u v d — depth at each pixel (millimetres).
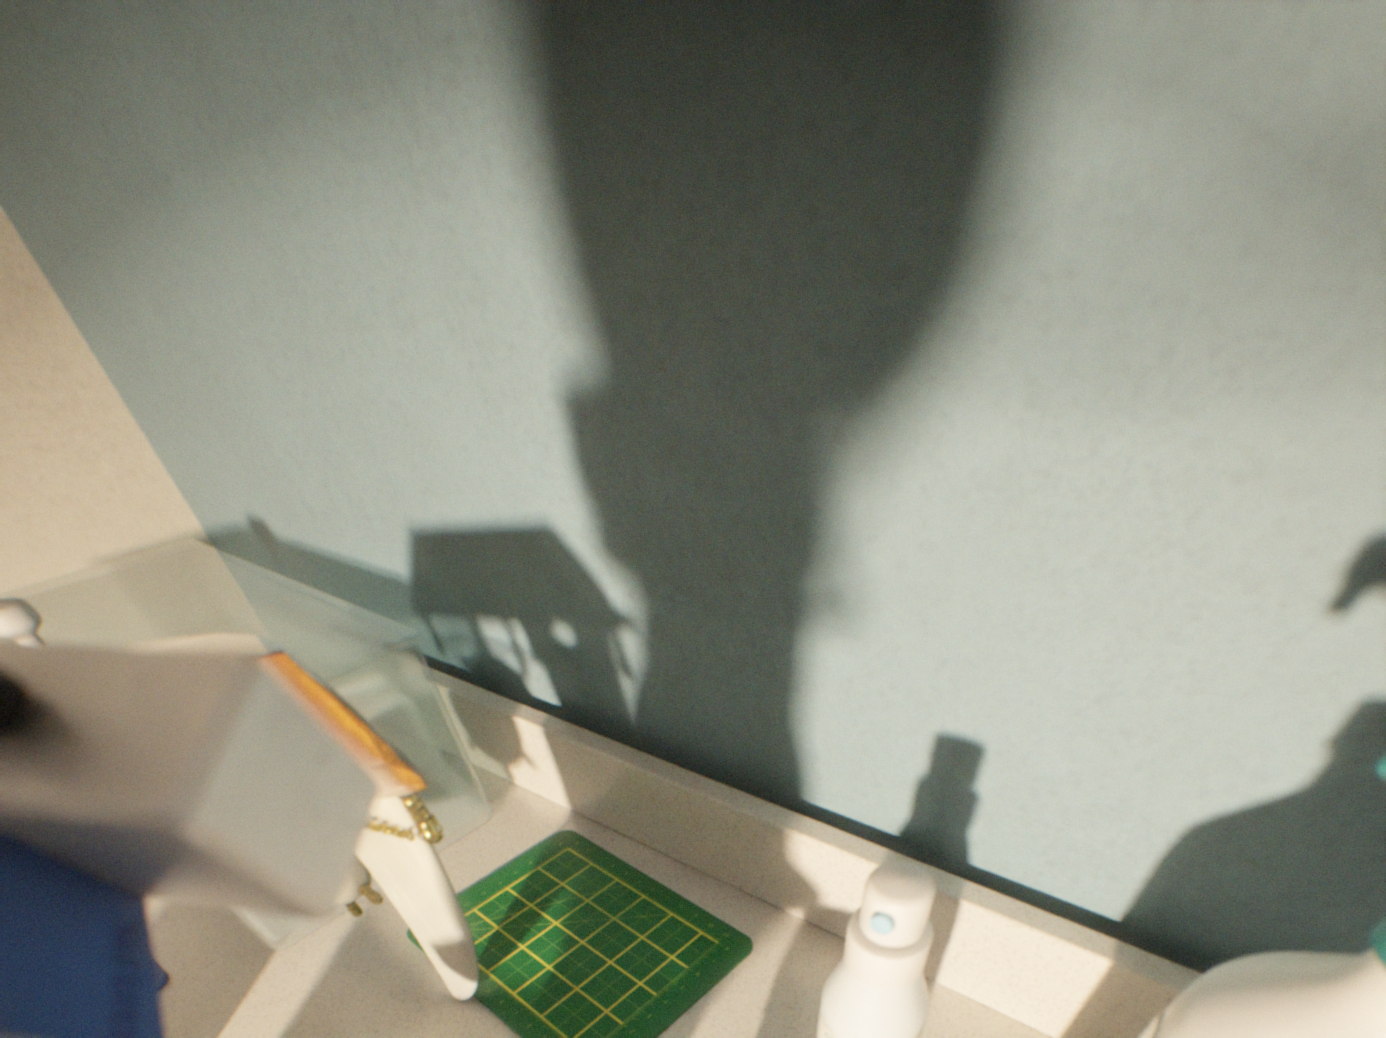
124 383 449
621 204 201
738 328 205
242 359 358
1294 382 147
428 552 377
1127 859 250
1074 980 270
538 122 199
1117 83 134
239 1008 335
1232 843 223
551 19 181
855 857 299
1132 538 183
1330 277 135
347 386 324
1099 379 165
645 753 361
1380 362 138
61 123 317
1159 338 154
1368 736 182
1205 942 254
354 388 322
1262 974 152
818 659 270
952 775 270
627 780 366
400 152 230
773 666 287
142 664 72
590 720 395
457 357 274
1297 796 202
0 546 453
